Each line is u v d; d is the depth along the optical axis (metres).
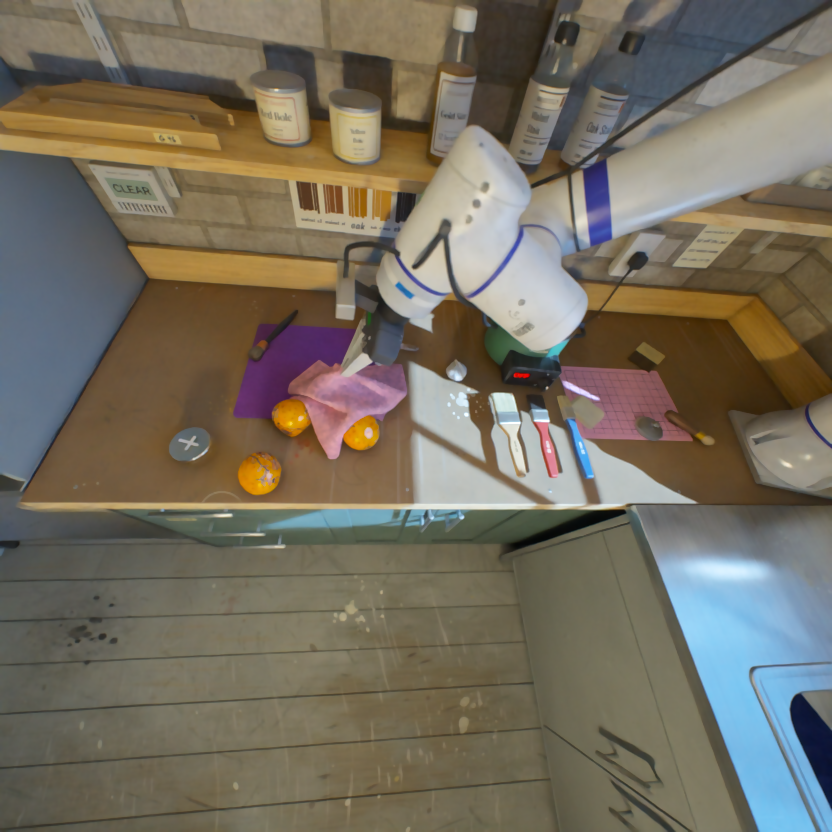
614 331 0.945
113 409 0.655
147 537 1.154
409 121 0.599
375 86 0.557
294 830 0.987
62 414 0.631
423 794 1.055
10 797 0.961
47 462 0.590
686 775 0.578
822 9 0.283
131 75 0.539
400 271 0.391
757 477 0.729
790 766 0.474
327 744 1.091
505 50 0.524
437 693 1.190
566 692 0.934
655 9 0.491
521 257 0.358
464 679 1.219
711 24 0.506
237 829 0.976
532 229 0.404
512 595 1.382
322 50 0.519
